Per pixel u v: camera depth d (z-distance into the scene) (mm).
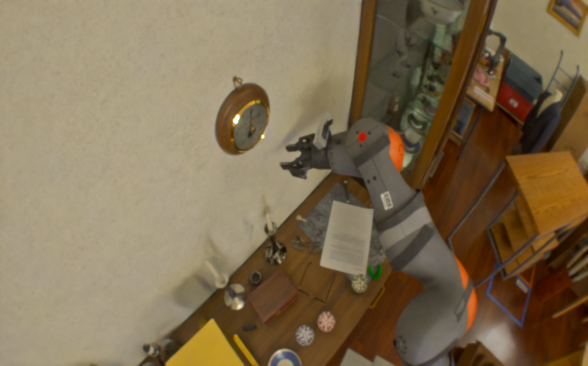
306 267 1017
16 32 176
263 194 936
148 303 696
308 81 810
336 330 899
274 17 573
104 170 413
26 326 320
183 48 440
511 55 2662
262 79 652
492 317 1551
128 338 680
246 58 576
